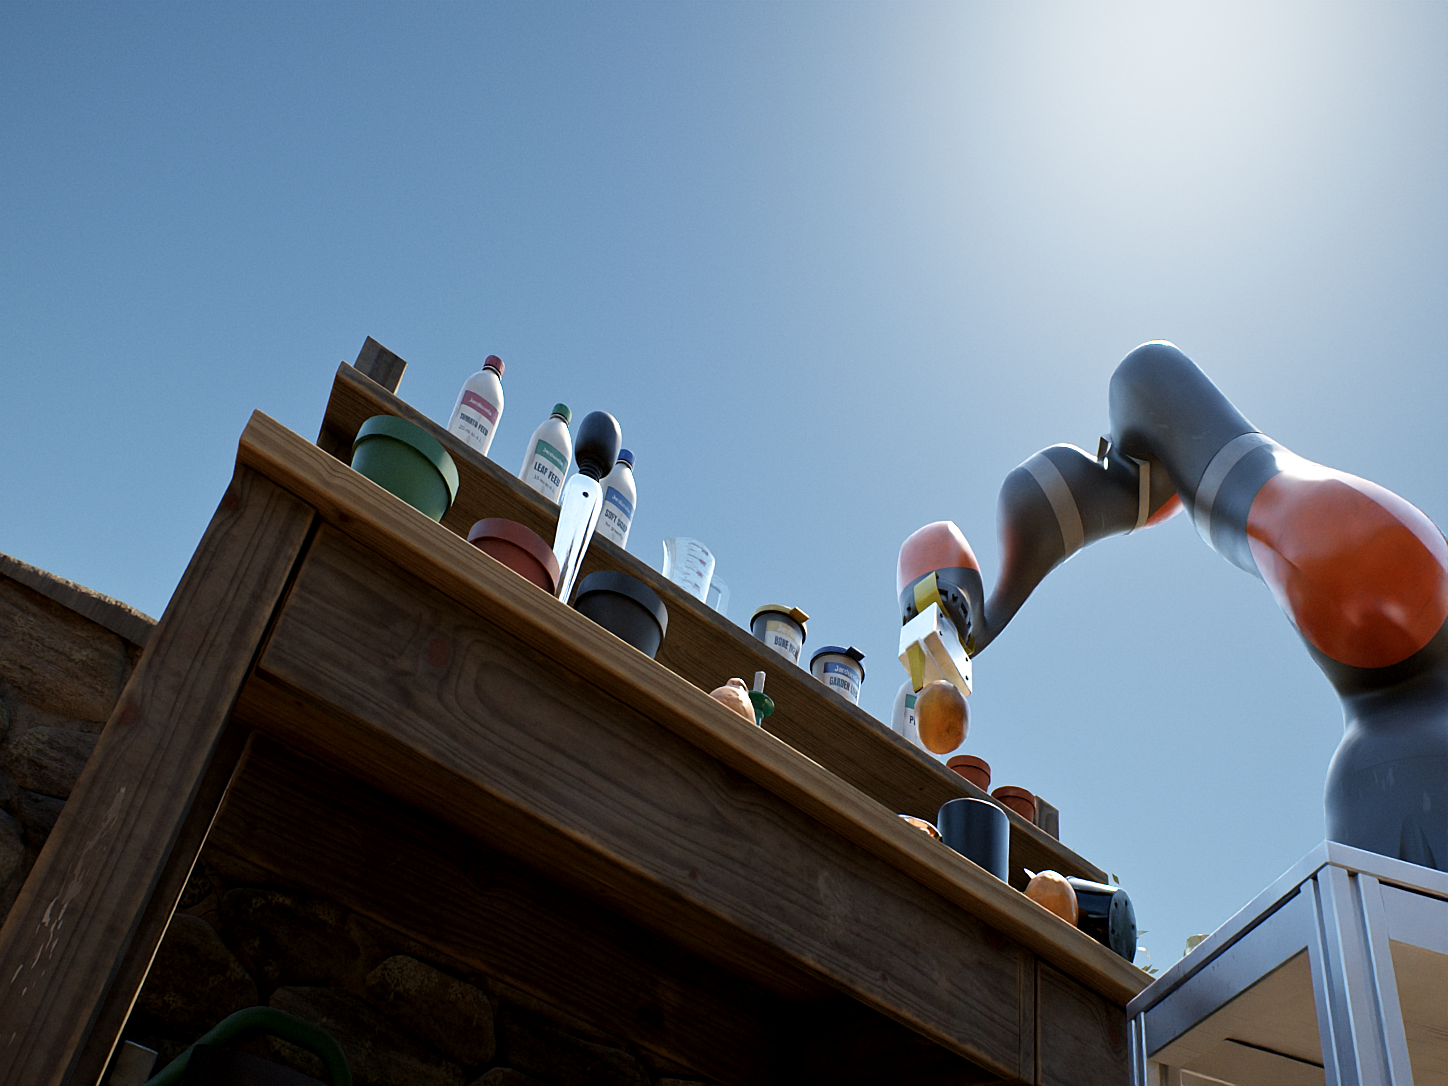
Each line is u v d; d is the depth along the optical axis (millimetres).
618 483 1590
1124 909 1215
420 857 1245
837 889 1004
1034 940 1107
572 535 1157
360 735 1138
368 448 931
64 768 1240
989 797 1736
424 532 846
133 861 669
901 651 1256
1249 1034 977
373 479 914
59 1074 609
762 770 972
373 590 839
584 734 904
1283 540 1071
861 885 1023
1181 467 1297
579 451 1224
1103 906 1195
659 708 933
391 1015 1362
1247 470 1205
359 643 817
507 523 1012
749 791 985
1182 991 921
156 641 723
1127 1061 1153
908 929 1038
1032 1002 1101
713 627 1529
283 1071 735
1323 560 1016
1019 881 1898
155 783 692
